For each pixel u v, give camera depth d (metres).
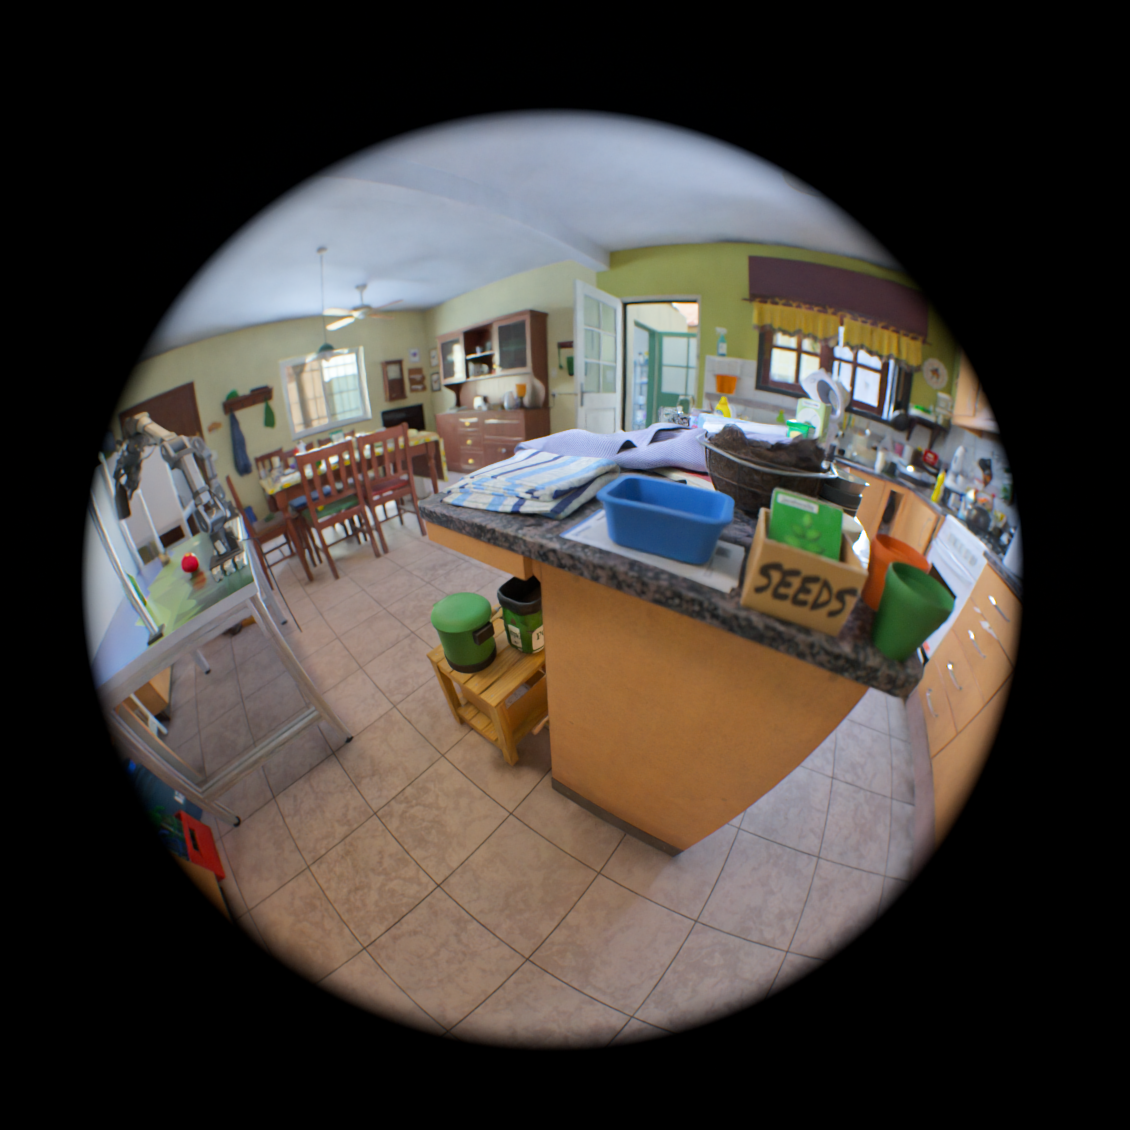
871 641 0.213
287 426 2.936
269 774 0.819
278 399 2.692
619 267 2.118
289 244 0.958
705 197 0.957
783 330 1.607
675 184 0.895
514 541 0.415
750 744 0.363
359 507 2.044
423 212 1.172
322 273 1.584
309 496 1.687
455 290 2.993
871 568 0.247
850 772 0.766
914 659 0.183
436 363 4.066
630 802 0.657
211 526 0.615
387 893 0.577
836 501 0.404
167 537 2.006
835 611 0.217
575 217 1.454
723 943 0.429
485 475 0.542
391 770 0.942
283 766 0.865
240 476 2.645
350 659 1.391
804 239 1.022
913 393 1.194
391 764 0.962
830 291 1.156
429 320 3.731
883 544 0.256
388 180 0.646
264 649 1.399
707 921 0.500
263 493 2.976
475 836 0.774
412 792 0.881
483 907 0.585
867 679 0.200
